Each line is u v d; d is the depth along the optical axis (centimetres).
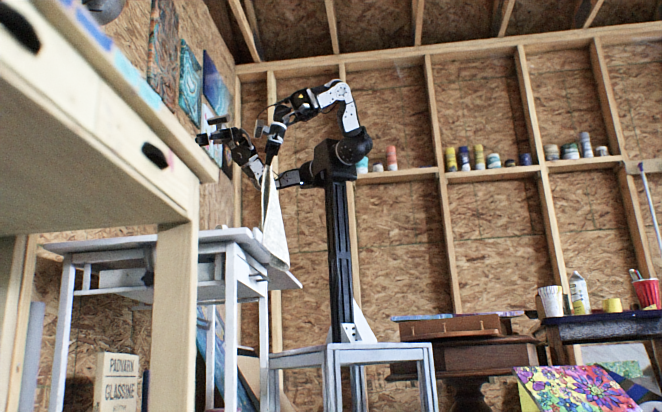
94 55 82.8
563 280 341.9
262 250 167.2
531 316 253.1
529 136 384.6
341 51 432.4
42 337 157.2
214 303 187.0
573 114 389.7
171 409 114.7
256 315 369.2
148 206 115.1
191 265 124.0
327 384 156.1
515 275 359.6
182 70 292.3
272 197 171.0
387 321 359.1
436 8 407.0
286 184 212.3
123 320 206.7
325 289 369.8
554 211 369.9
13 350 132.3
